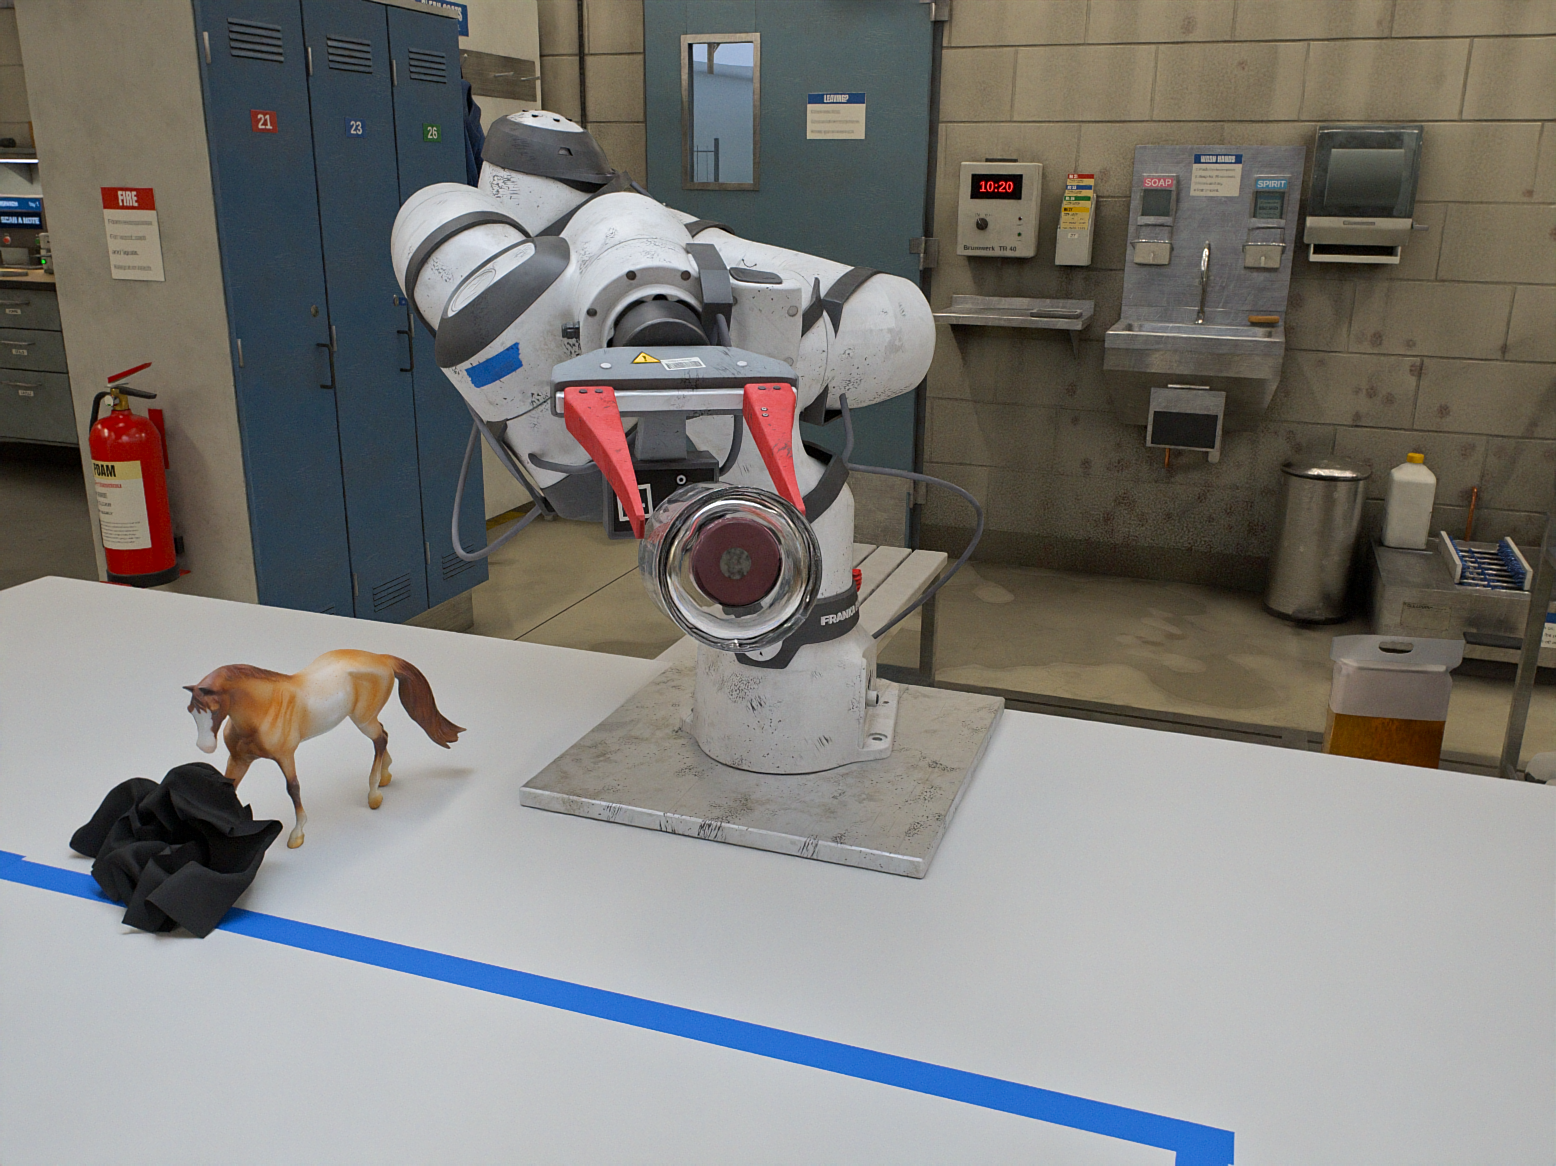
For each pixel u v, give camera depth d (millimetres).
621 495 598
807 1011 769
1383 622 3754
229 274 2841
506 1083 704
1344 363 4207
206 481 3015
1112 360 4024
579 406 649
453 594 3804
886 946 835
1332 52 3982
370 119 3224
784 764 1037
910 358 1013
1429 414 4164
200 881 841
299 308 3059
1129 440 4502
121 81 2793
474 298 794
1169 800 1040
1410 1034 756
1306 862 947
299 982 790
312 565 3203
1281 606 4197
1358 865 944
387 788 1041
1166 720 3398
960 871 928
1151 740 1152
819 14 4415
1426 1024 765
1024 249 4301
